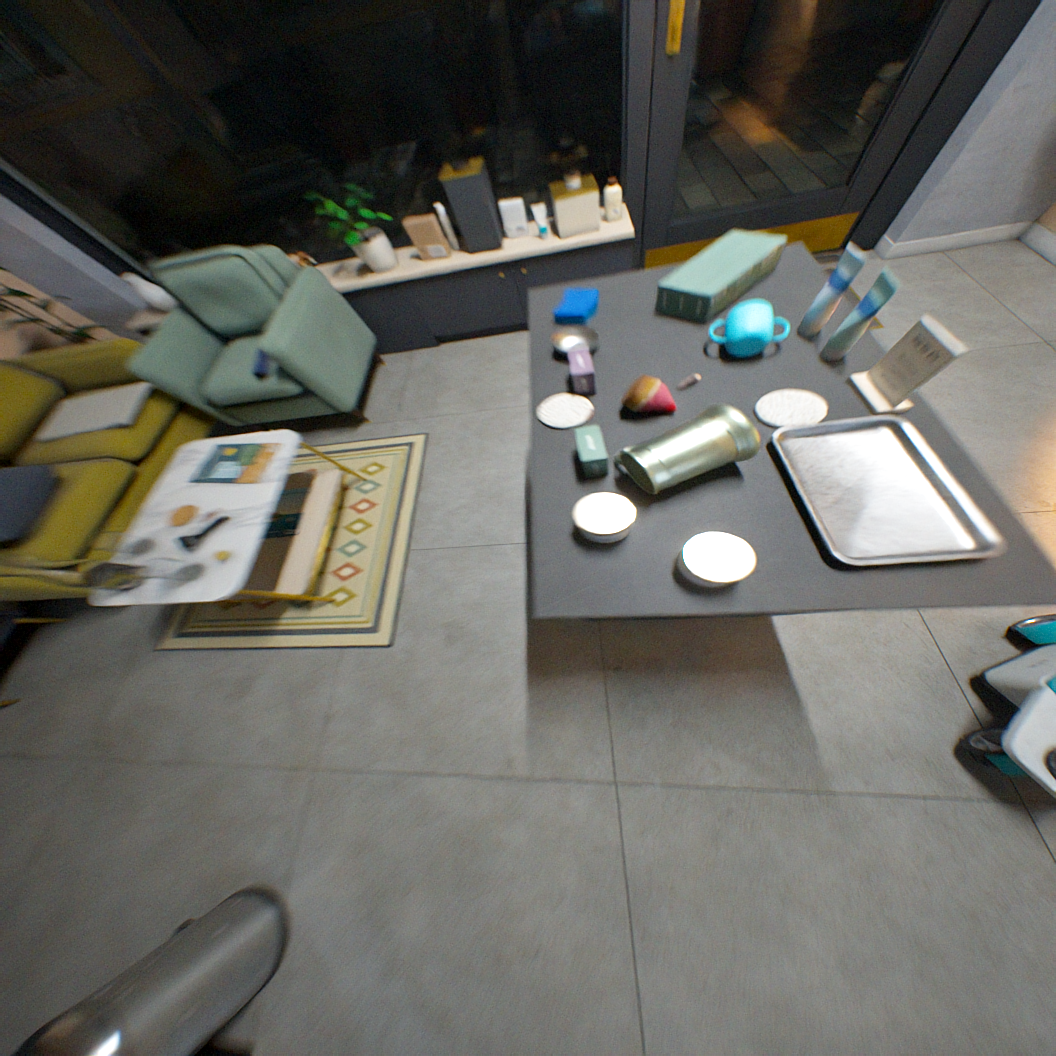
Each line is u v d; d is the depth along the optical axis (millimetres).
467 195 1371
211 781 1126
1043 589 361
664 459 421
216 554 994
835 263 1802
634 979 780
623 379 606
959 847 791
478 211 1423
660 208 1613
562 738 1019
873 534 411
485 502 1463
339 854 978
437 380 1901
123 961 947
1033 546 381
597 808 931
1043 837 777
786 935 773
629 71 1205
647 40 1143
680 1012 747
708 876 836
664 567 438
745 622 1082
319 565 1449
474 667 1156
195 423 1732
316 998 851
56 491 1324
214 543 1069
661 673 1055
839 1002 719
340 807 1032
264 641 1326
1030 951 709
